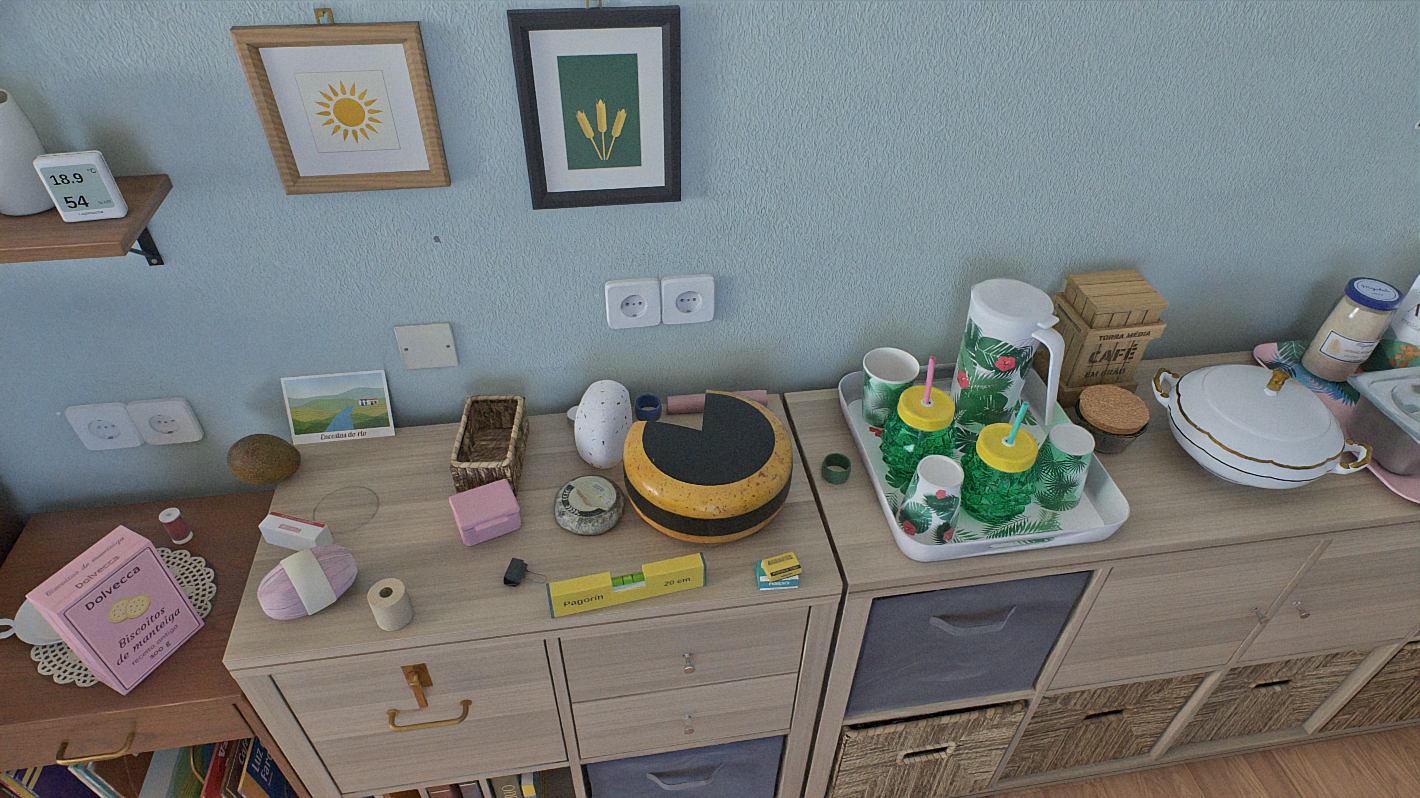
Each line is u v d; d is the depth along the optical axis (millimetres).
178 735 1120
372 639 1026
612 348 1311
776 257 1250
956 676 1342
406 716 1143
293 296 1163
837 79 1087
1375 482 1268
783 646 1183
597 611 1064
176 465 1321
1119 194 1277
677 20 991
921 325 1383
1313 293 1483
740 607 1099
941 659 1299
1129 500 1229
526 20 963
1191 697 1551
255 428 1300
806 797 1526
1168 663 1414
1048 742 1577
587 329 1280
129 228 928
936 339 1409
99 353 1171
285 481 1219
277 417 1293
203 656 1121
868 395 1291
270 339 1201
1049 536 1123
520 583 1093
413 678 1084
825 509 1202
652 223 1179
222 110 989
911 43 1072
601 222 1166
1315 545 1239
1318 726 1708
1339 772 1714
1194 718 1636
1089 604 1243
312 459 1253
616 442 1233
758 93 1082
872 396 1284
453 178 1090
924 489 1102
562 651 1104
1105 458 1294
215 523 1292
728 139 1116
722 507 1085
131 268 1098
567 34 989
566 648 1100
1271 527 1196
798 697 1281
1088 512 1204
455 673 1096
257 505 1322
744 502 1091
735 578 1107
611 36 999
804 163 1157
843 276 1293
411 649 1043
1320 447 1173
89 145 991
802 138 1132
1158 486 1252
